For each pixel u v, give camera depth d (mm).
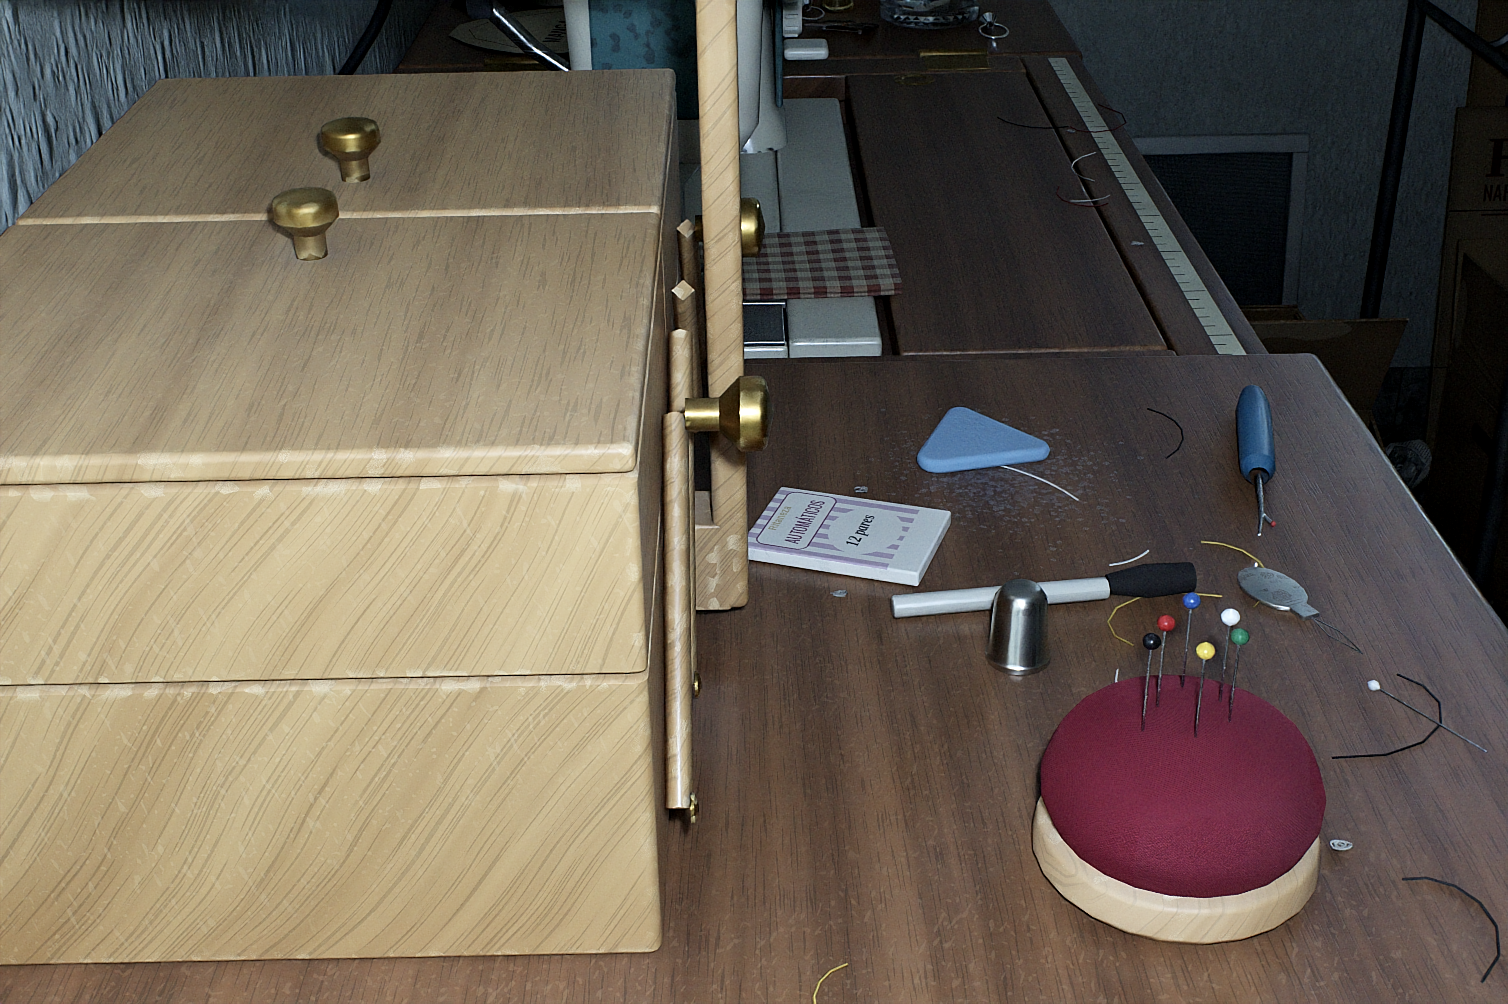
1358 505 600
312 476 361
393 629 377
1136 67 2204
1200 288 822
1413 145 2252
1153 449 639
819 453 641
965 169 978
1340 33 2186
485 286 434
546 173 508
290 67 997
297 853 404
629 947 417
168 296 432
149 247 462
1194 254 860
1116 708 431
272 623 376
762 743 490
